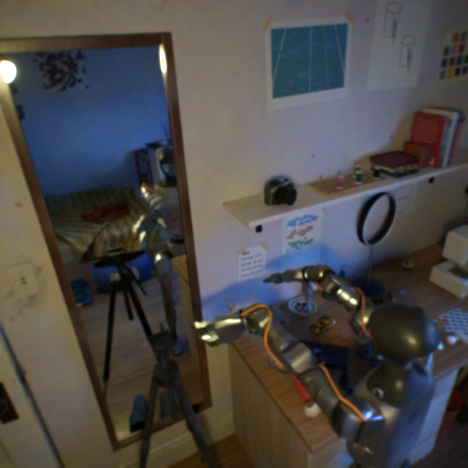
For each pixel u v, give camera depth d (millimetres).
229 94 1248
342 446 1313
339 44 1367
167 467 1851
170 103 1143
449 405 1956
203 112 1231
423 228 2086
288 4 1220
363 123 1573
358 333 1545
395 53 1502
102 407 1492
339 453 1325
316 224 1680
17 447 1234
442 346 1472
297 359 936
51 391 1384
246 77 1252
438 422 1670
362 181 1510
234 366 1684
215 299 1580
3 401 1085
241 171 1389
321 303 1737
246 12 1168
